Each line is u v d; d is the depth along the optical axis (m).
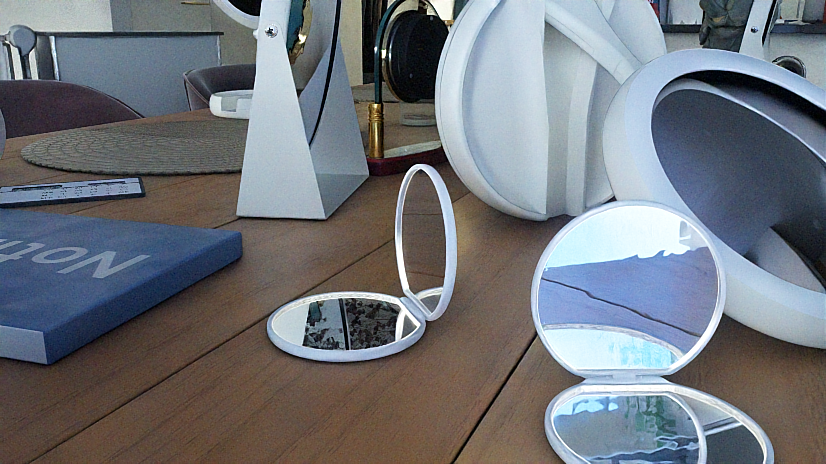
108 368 0.286
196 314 0.339
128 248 0.386
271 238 0.461
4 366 0.287
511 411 0.254
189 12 3.635
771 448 0.222
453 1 8.573
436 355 0.297
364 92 1.438
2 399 0.262
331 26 0.598
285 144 0.489
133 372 0.282
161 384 0.273
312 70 0.570
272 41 0.472
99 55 1.863
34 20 3.375
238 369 0.285
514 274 0.395
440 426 0.245
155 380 0.276
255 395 0.265
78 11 3.255
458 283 0.381
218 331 0.320
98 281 0.336
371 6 5.466
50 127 1.343
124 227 0.426
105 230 0.419
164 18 3.482
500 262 0.415
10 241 0.398
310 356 0.290
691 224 0.254
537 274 0.256
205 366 0.287
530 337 0.315
